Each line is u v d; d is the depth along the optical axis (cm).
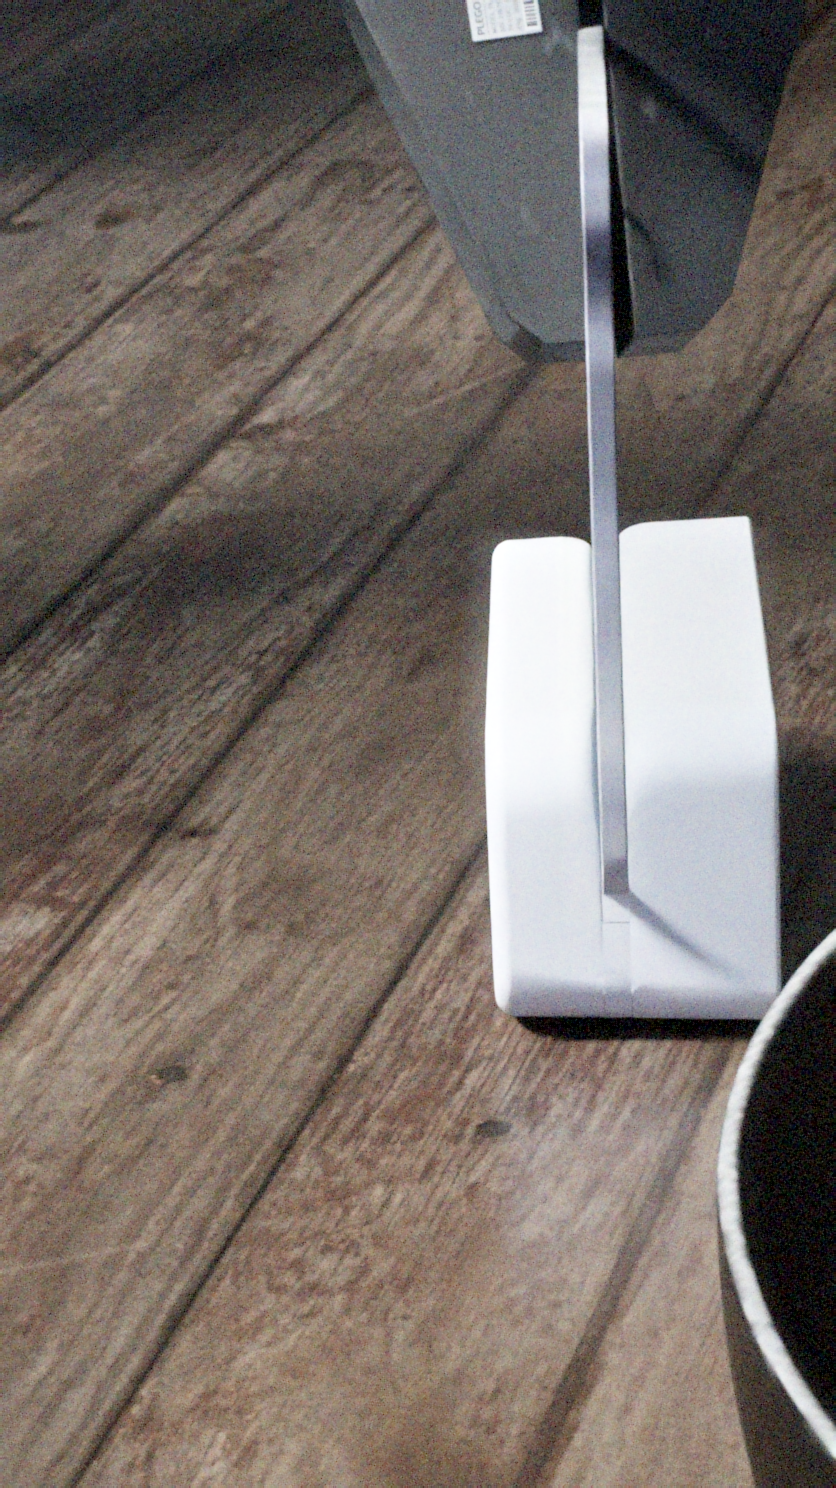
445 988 66.2
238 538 86.2
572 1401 54.7
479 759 74.8
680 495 87.6
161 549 85.8
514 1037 64.5
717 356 96.5
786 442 90.5
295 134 117.2
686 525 70.0
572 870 62.8
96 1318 57.1
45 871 71.0
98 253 106.6
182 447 91.9
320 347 98.3
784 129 115.5
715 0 62.8
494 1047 64.2
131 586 83.8
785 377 94.8
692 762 62.1
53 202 111.4
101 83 123.7
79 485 89.7
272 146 116.0
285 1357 56.0
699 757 62.1
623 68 62.6
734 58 62.8
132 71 125.0
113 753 75.8
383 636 80.7
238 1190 60.3
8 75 125.1
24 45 128.7
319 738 76.0
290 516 87.4
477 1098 62.7
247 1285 57.8
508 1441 53.8
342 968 67.1
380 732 76.2
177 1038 65.0
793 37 62.9
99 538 86.6
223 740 76.1
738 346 97.1
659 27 62.7
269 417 93.6
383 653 79.8
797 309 99.7
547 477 89.0
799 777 73.5
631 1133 61.5
